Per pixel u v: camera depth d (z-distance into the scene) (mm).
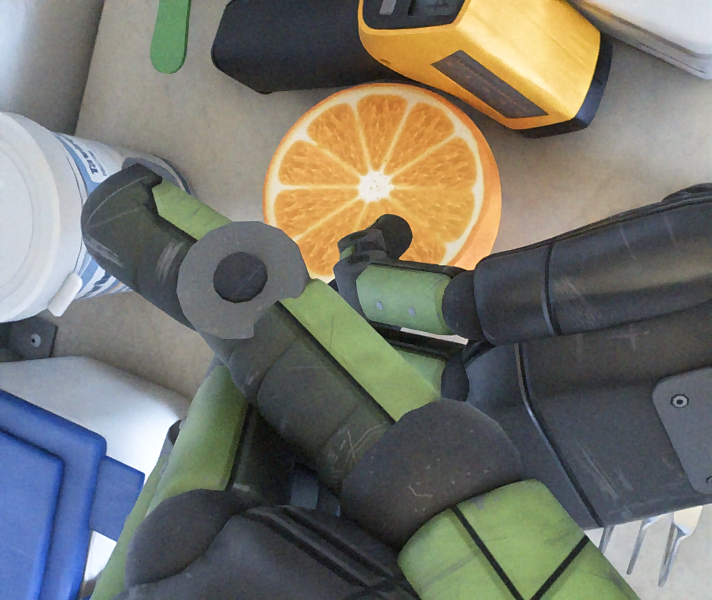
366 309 202
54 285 356
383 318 199
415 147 339
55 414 384
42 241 346
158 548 88
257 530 87
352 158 345
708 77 338
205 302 106
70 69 483
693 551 369
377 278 196
